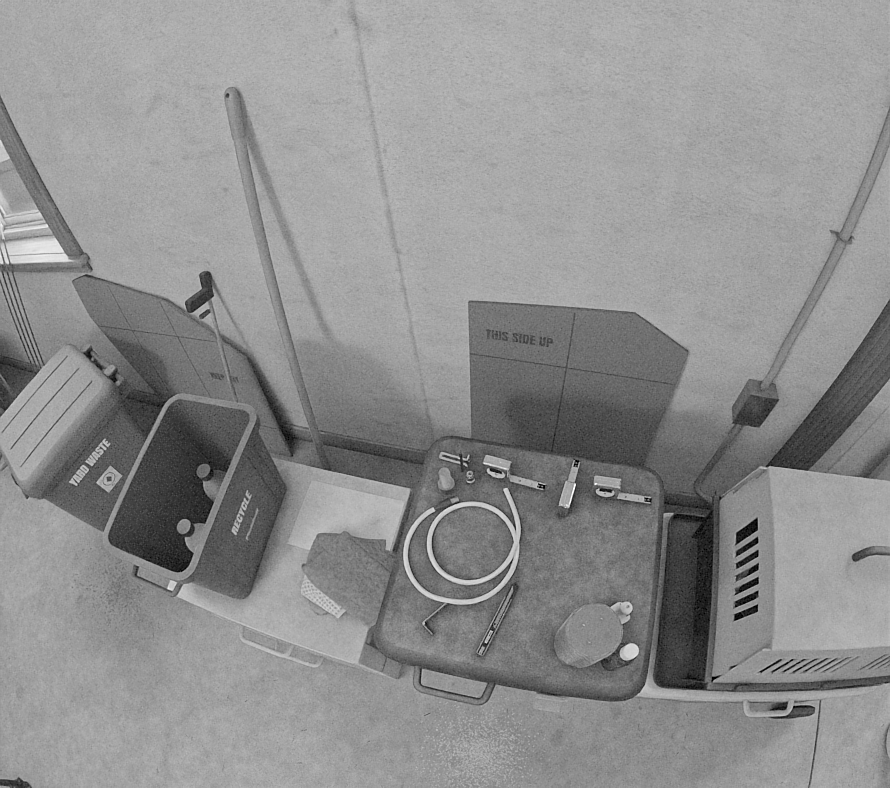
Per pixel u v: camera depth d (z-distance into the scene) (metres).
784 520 0.686
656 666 0.885
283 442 1.699
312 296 1.158
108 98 0.767
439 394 1.364
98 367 1.403
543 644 0.746
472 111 0.706
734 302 0.863
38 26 0.605
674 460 1.350
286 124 0.786
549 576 0.815
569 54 0.593
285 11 0.605
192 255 1.129
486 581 0.819
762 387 0.982
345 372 1.389
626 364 1.057
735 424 1.119
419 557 0.853
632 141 0.678
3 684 1.197
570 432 1.286
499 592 0.806
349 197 0.899
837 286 0.748
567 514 0.879
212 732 1.193
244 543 0.972
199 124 0.808
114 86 0.742
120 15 0.607
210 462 1.130
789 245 0.724
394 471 1.709
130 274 1.251
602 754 1.116
